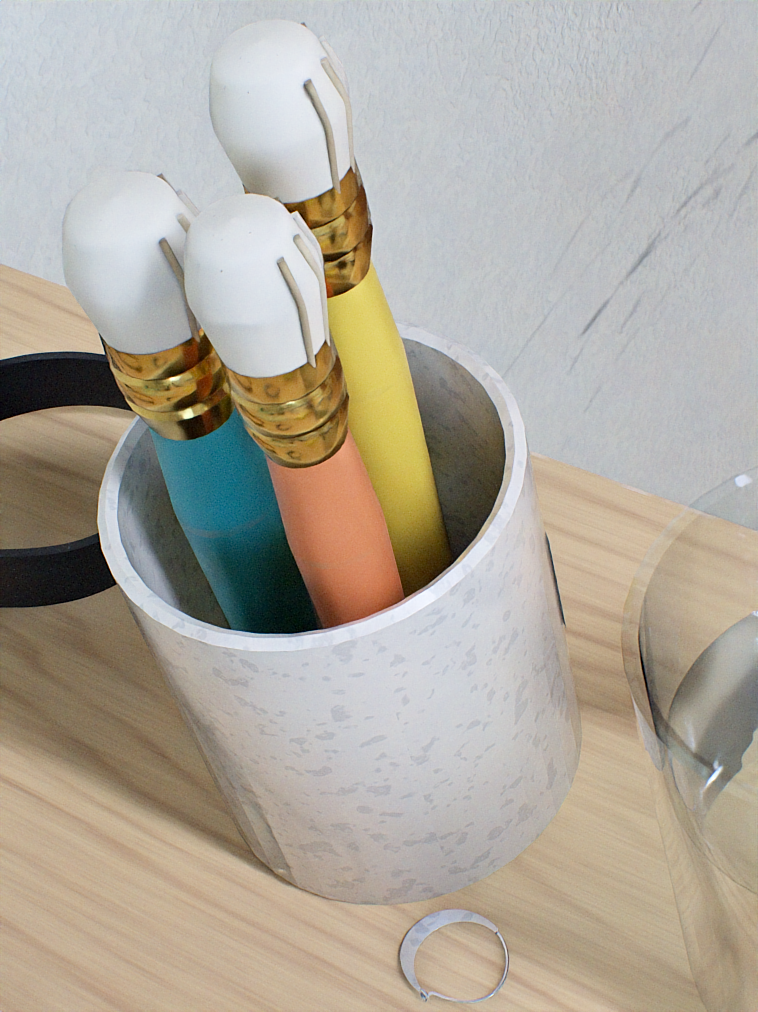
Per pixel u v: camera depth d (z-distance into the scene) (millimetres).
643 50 1101
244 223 395
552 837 518
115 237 417
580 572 563
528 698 486
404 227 977
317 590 458
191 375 441
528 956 500
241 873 528
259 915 520
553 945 500
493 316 1063
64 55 770
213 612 528
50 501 613
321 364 413
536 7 1009
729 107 1197
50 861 541
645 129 1128
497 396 472
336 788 479
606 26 1065
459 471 514
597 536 569
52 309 661
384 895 510
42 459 624
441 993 498
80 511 609
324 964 509
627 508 573
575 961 497
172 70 819
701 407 1286
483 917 507
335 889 513
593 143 1089
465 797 489
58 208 792
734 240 1254
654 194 1158
